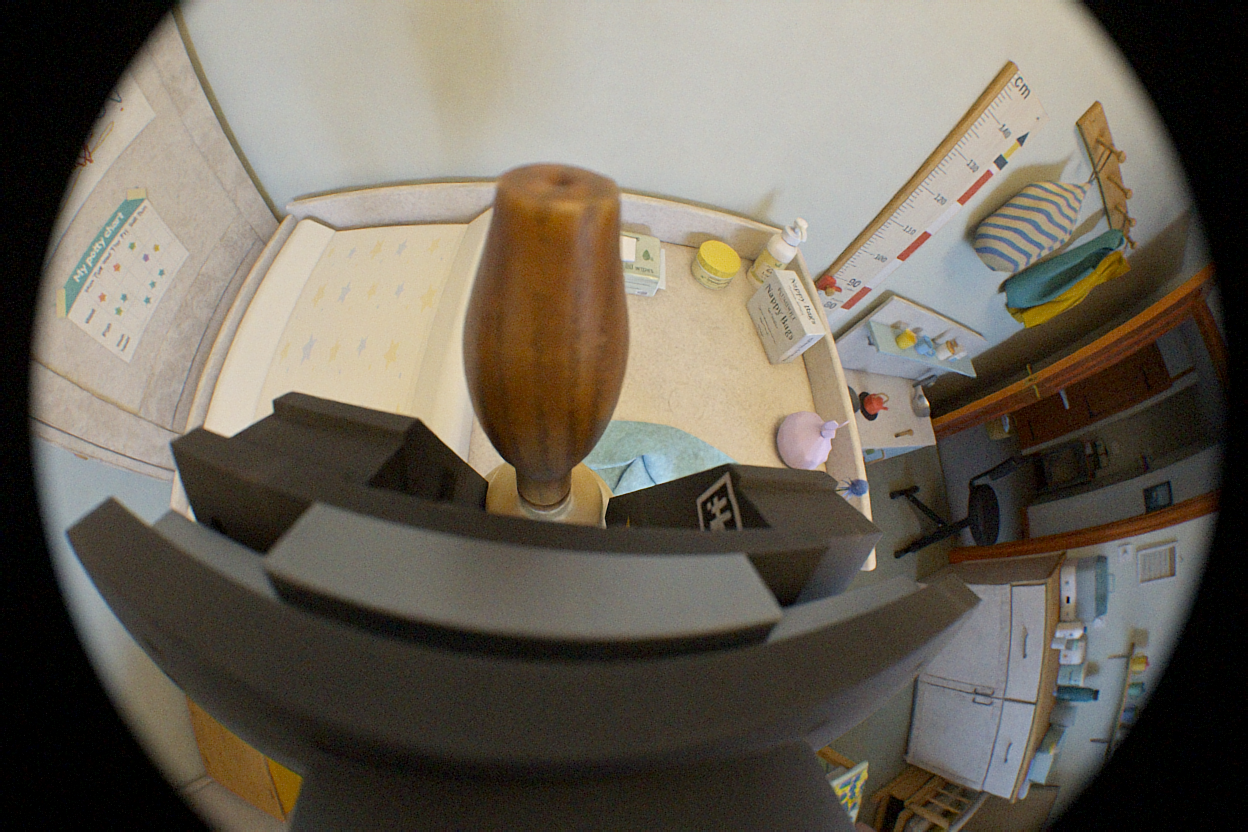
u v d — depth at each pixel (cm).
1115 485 82.9
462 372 34.3
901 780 75.9
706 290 54.2
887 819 63.9
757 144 40.3
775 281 46.1
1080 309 54.0
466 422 34.8
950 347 76.0
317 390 32.5
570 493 10.0
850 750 91.1
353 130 30.5
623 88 33.1
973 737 54.9
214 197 21.0
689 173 46.6
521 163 43.6
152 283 13.8
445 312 38.5
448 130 35.7
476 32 23.0
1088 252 27.4
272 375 31.1
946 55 17.3
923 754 75.1
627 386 44.4
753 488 5.1
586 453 5.7
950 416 110.2
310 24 12.7
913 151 34.3
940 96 23.6
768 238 54.2
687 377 46.8
